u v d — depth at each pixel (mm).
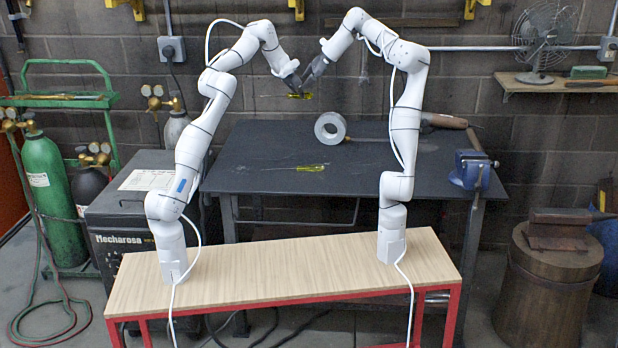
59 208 2648
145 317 1564
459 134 2398
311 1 2389
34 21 2555
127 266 1743
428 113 2399
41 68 2674
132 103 2725
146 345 1999
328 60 1875
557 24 2235
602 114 2534
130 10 2485
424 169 2088
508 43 2404
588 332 2411
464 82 2513
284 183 2006
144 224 2008
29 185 2693
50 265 2752
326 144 2330
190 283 1655
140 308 1557
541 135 2612
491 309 2556
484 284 2724
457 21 2353
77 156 2917
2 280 2845
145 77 2647
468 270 2131
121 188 2176
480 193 1905
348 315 2537
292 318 2527
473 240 2056
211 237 2509
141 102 2717
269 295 1595
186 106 2705
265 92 2628
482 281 2746
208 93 1590
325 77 2561
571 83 2215
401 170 2084
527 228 2181
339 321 2502
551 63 2433
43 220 2683
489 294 2654
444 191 1924
